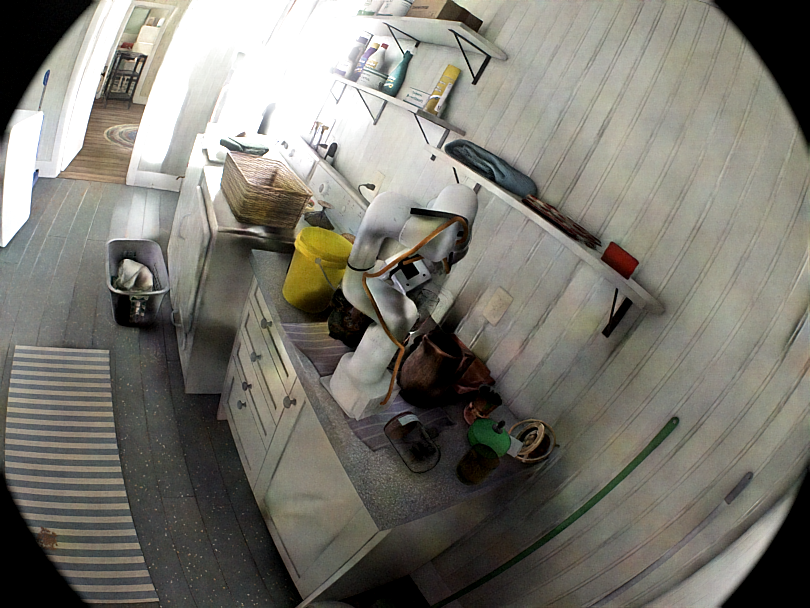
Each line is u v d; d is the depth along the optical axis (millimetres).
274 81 2859
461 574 1283
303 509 1041
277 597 1125
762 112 587
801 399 524
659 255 888
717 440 709
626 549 840
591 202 1050
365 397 867
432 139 1575
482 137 1373
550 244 1155
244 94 2758
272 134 3060
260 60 2623
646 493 839
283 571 1240
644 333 914
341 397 902
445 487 831
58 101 2048
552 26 1114
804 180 515
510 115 1276
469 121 1423
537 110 1189
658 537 775
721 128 708
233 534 1275
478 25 1317
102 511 993
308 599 1017
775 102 540
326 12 2648
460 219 696
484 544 1228
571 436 1051
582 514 896
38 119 1482
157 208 2986
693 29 698
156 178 3208
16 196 1544
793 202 556
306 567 1034
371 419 916
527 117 1221
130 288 1873
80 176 2712
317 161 2094
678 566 695
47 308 1526
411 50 1478
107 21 1977
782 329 596
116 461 1210
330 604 905
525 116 1228
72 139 2615
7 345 1169
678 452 792
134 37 6837
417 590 1405
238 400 1477
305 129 2504
